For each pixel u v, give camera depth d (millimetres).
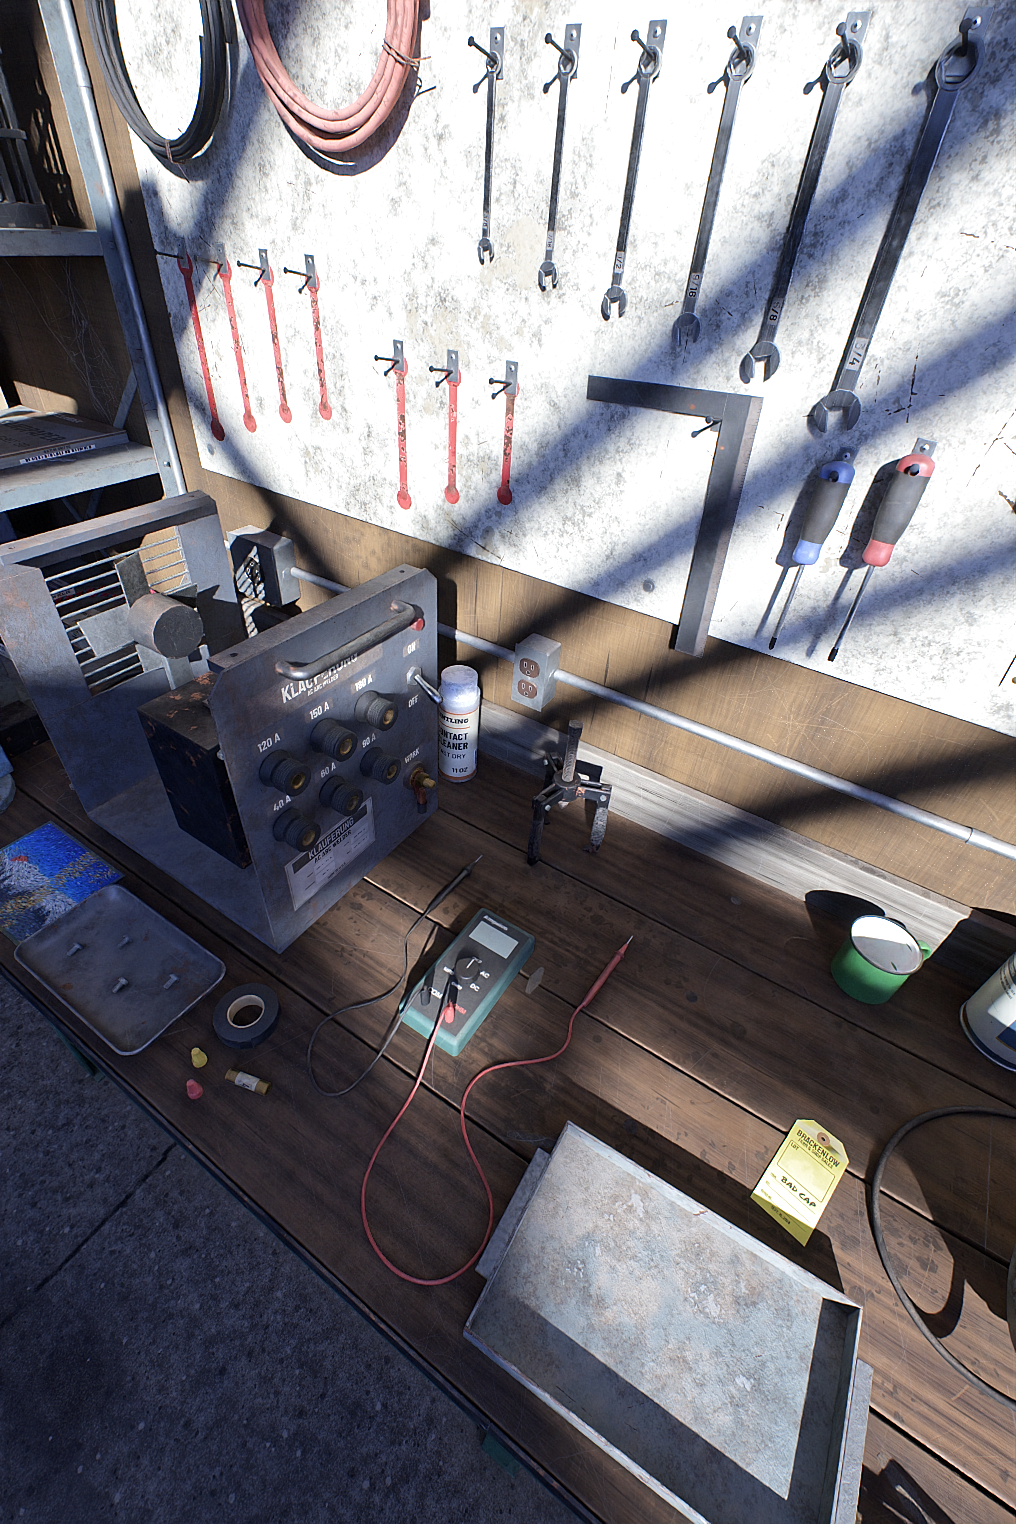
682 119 596
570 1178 672
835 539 707
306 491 1104
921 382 601
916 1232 658
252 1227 1364
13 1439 1108
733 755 944
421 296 818
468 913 923
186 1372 1188
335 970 841
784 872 971
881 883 891
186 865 914
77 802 1037
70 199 1083
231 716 608
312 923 867
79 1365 1185
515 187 698
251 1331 1238
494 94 658
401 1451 1130
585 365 754
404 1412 1168
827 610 749
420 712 889
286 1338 1234
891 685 753
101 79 932
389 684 802
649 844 1049
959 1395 564
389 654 778
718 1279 614
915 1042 816
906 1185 691
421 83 695
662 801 1028
